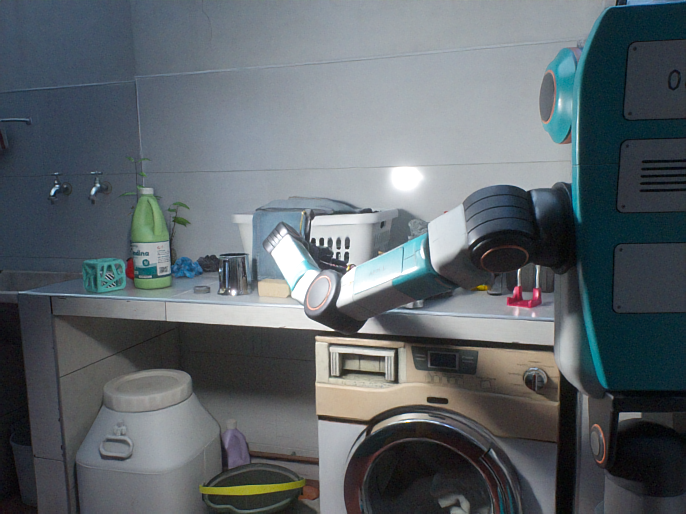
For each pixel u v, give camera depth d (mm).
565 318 812
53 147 2549
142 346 2173
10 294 2112
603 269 749
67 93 2488
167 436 1749
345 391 1521
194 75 2216
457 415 1452
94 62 2431
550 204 782
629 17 693
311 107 2091
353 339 1504
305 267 1150
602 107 715
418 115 1978
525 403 1380
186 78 2228
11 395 2430
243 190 2220
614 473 813
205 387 2399
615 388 763
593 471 1334
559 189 818
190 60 2218
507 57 1867
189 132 2257
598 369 774
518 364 1379
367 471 1501
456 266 827
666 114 711
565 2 1799
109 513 1758
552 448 1389
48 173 2577
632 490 793
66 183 2552
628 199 733
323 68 2057
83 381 1892
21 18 2512
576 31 1801
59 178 2563
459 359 1419
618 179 730
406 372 1468
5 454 2412
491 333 1362
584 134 724
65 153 2534
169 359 2338
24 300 1787
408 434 1441
